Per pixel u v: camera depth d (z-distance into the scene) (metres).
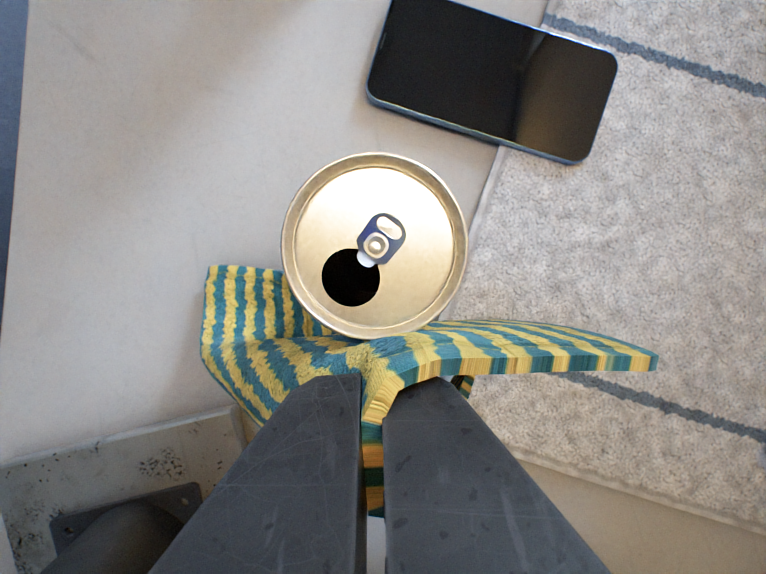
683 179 0.282
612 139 0.280
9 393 0.283
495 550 0.060
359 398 0.089
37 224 0.279
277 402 0.140
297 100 0.279
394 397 0.085
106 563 0.218
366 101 0.280
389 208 0.131
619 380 0.286
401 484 0.070
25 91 0.276
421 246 0.131
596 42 0.277
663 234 0.283
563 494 0.292
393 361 0.089
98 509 0.267
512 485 0.069
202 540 0.064
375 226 0.123
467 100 0.271
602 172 0.280
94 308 0.282
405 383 0.086
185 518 0.268
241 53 0.277
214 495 0.070
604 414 0.287
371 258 0.130
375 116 0.280
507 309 0.283
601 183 0.281
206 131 0.279
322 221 0.130
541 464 0.287
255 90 0.278
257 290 0.268
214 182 0.280
